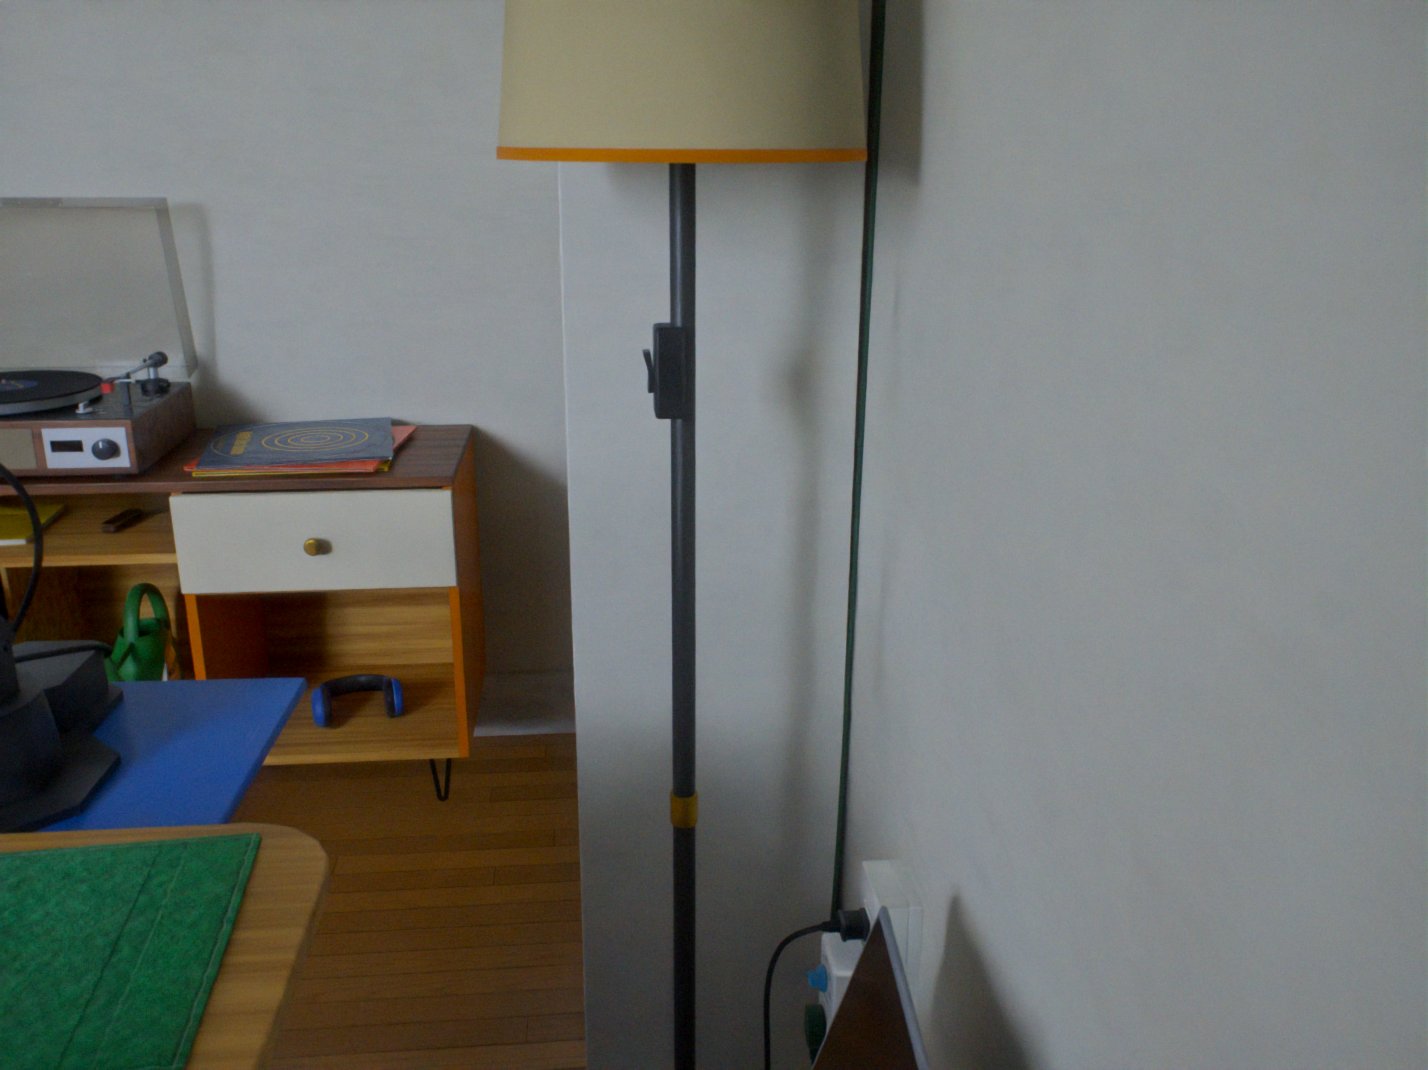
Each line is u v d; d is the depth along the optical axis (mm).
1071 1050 718
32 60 2197
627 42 825
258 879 831
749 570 1254
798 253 1162
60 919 781
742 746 1313
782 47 841
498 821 2338
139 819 978
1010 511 800
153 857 849
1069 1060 721
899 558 1097
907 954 1056
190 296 2344
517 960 1944
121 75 2218
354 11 2223
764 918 1381
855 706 1303
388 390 2433
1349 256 436
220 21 2207
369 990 1874
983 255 842
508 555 2559
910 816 1081
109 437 2008
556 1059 1737
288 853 862
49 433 1997
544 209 2358
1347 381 439
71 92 2219
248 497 2038
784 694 1300
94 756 1057
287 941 767
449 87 2277
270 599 2522
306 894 815
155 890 811
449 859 2214
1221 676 534
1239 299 511
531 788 2456
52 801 986
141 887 815
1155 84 581
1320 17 450
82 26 2189
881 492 1160
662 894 1359
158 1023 689
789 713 1307
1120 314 626
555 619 2611
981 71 836
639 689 1282
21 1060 661
